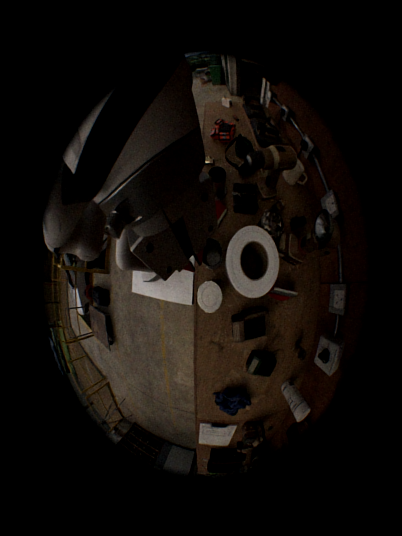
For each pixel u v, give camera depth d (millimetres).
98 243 145
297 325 322
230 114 444
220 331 372
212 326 378
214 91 1696
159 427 1207
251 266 372
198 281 397
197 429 336
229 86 1328
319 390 133
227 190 405
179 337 1298
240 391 293
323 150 142
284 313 338
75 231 91
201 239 117
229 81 1129
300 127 213
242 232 280
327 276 261
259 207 381
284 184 367
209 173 340
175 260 108
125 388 1397
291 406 175
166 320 1339
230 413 304
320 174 206
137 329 1404
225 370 356
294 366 301
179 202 58
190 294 534
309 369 256
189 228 96
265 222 292
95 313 1396
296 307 330
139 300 1424
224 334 369
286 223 359
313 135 157
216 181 394
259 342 346
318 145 158
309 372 248
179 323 1310
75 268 819
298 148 309
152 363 1331
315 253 325
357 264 91
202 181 76
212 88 1750
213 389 354
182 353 1276
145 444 752
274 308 347
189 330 1285
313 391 165
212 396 351
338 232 108
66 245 75
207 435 317
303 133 216
